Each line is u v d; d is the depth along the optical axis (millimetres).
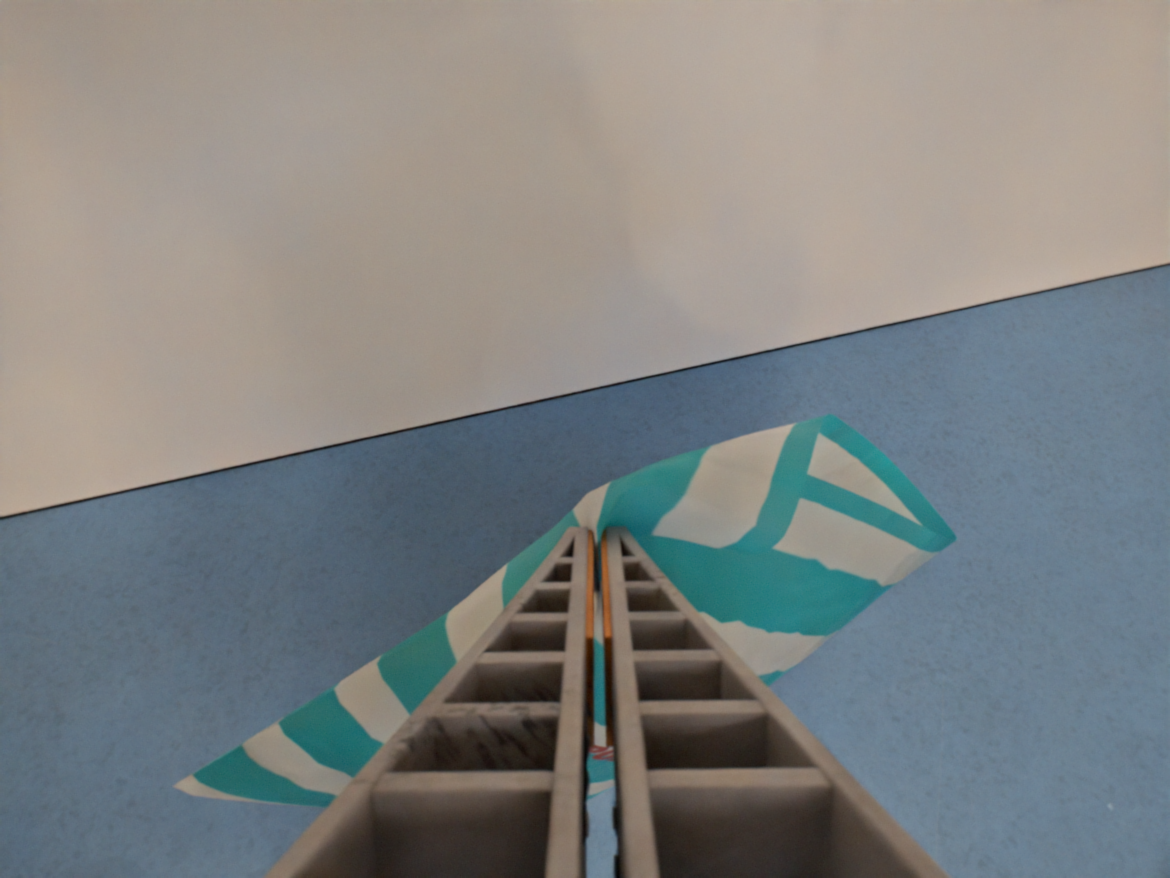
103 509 427
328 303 372
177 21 264
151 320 352
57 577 405
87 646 385
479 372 438
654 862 64
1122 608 405
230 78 282
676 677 103
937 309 512
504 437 457
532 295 404
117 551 413
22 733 362
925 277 483
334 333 388
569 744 82
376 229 348
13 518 423
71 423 386
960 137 401
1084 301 524
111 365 365
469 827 76
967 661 388
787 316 475
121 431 399
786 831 76
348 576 408
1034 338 505
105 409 385
